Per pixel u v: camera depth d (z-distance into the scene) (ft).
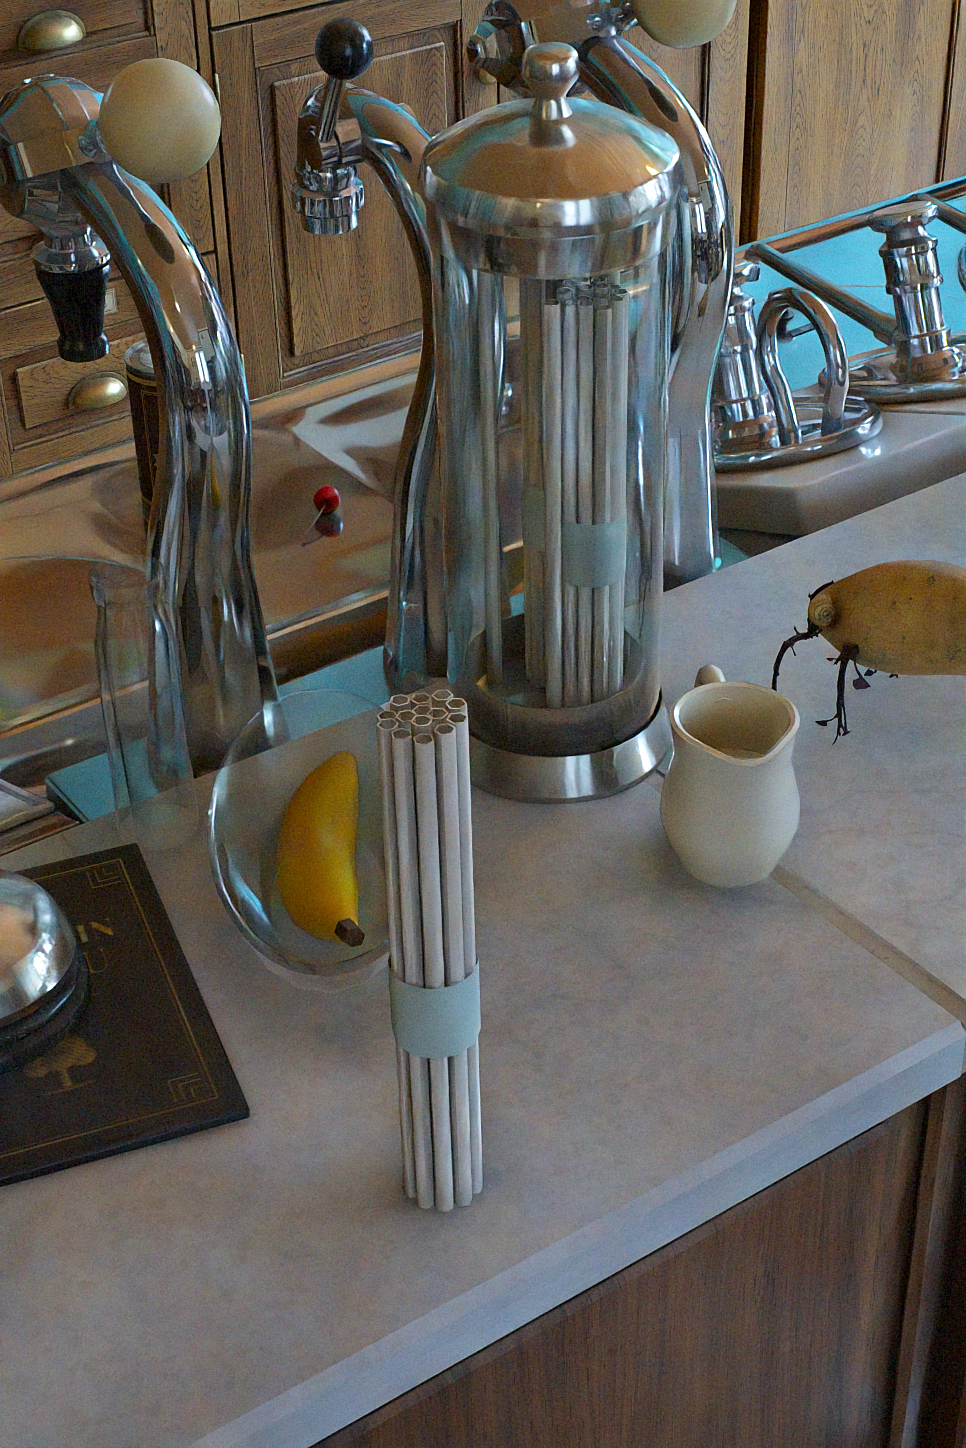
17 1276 2.506
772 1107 2.698
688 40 3.253
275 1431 2.364
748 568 3.733
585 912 3.007
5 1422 2.343
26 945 2.737
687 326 3.468
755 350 4.327
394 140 3.194
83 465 5.885
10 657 5.083
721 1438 3.635
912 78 12.899
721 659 3.508
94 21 9.749
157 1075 2.739
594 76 3.437
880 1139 3.493
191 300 2.968
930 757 3.281
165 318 2.968
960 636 3.194
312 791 3.028
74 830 3.180
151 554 3.206
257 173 10.561
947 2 12.785
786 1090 2.721
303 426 6.063
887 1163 3.586
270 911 3.022
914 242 4.489
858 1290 3.674
